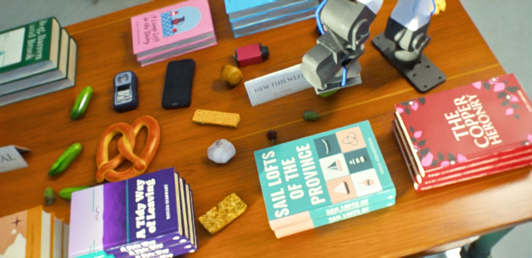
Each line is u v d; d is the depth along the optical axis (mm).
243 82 1136
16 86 1198
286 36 1189
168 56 1220
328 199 848
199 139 1072
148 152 1050
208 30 1175
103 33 1320
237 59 1141
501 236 1115
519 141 830
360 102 1045
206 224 936
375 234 885
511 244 1543
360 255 870
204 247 933
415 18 913
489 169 882
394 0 1187
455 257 1553
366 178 856
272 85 1068
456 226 866
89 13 2553
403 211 899
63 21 2557
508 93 883
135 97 1142
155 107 1145
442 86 1029
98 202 893
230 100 1114
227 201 958
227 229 944
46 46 1160
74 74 1251
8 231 899
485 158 830
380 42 1111
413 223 883
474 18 2059
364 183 852
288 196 866
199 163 1038
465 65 1046
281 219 846
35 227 893
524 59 1903
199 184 1010
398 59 1053
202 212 974
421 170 857
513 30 1988
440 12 1139
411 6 902
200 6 1227
